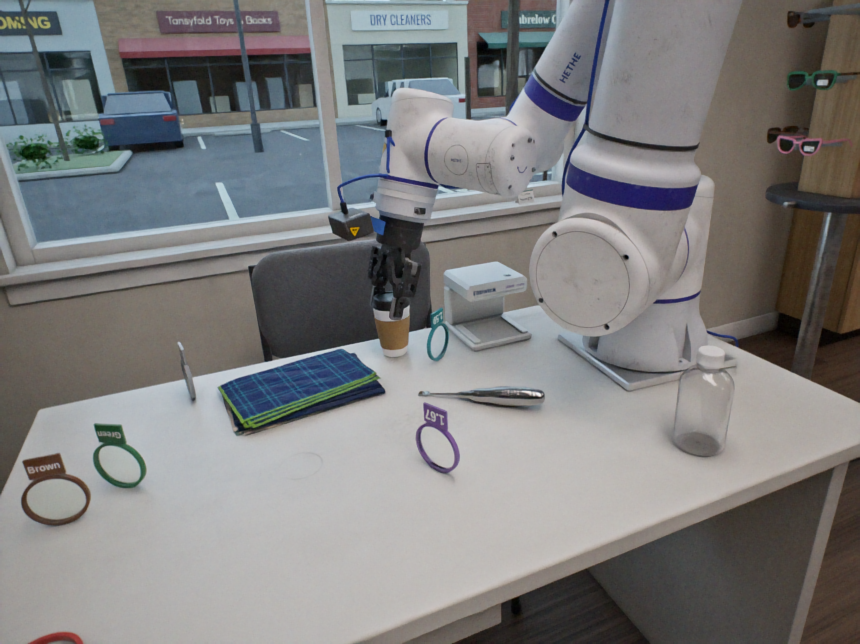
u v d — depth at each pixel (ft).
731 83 7.207
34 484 2.033
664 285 2.424
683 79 1.990
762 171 7.927
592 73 2.261
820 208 5.315
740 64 7.163
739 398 2.718
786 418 2.546
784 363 8.083
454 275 3.418
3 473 5.364
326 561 1.897
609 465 2.296
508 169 2.579
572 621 4.415
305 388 2.868
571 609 4.514
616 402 2.734
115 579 1.867
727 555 3.335
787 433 2.442
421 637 1.914
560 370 3.056
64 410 2.898
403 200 2.939
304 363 3.130
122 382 5.513
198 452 2.506
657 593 4.020
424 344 3.436
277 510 2.138
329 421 2.691
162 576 1.870
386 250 3.170
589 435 2.493
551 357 3.202
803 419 2.533
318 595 1.772
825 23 7.486
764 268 8.612
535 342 3.392
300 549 1.952
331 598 1.759
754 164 7.823
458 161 2.685
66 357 5.247
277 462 2.413
